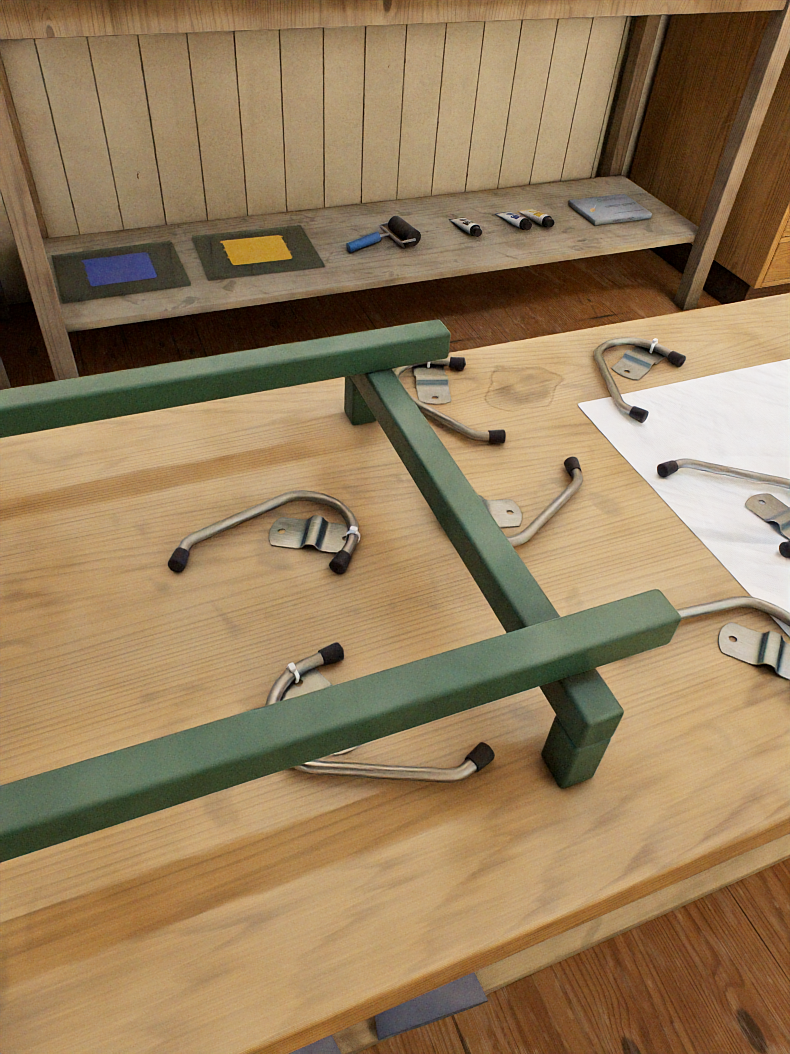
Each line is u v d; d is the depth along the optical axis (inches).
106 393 21.30
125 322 71.34
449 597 21.66
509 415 27.80
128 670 19.43
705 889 37.32
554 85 93.83
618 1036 40.18
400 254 82.51
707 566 23.03
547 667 15.83
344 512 23.31
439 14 62.11
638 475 25.82
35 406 20.77
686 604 21.94
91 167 81.13
